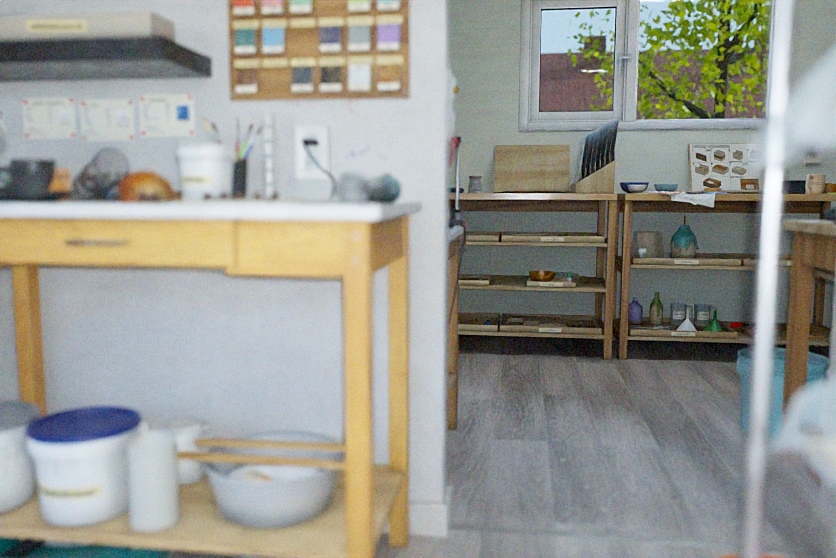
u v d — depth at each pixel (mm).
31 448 1481
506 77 4356
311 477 1474
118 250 1380
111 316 1962
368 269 1309
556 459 2431
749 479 902
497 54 4348
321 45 1769
